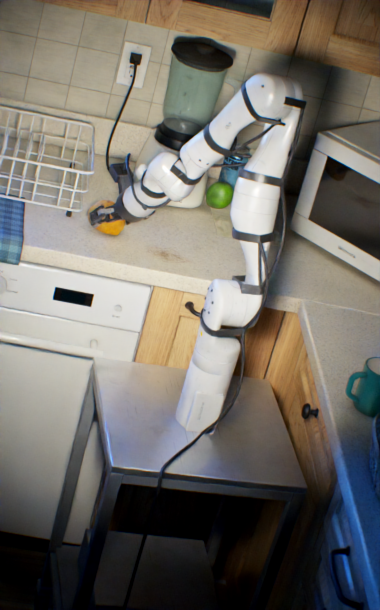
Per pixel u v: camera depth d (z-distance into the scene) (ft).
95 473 10.989
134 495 11.223
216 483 9.029
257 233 8.935
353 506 8.068
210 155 9.166
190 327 10.501
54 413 10.702
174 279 10.172
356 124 11.866
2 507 11.101
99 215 10.076
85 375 10.555
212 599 10.066
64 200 10.824
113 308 10.280
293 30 10.390
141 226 10.747
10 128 11.212
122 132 11.740
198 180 9.392
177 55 10.720
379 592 7.369
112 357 10.493
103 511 9.005
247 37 10.398
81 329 10.365
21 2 11.193
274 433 9.665
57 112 11.621
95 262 10.071
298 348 10.513
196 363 9.267
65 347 10.209
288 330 10.542
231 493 9.093
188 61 10.668
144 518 11.320
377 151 10.834
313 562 8.997
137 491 11.202
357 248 10.892
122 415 9.391
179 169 9.350
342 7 10.350
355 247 10.902
